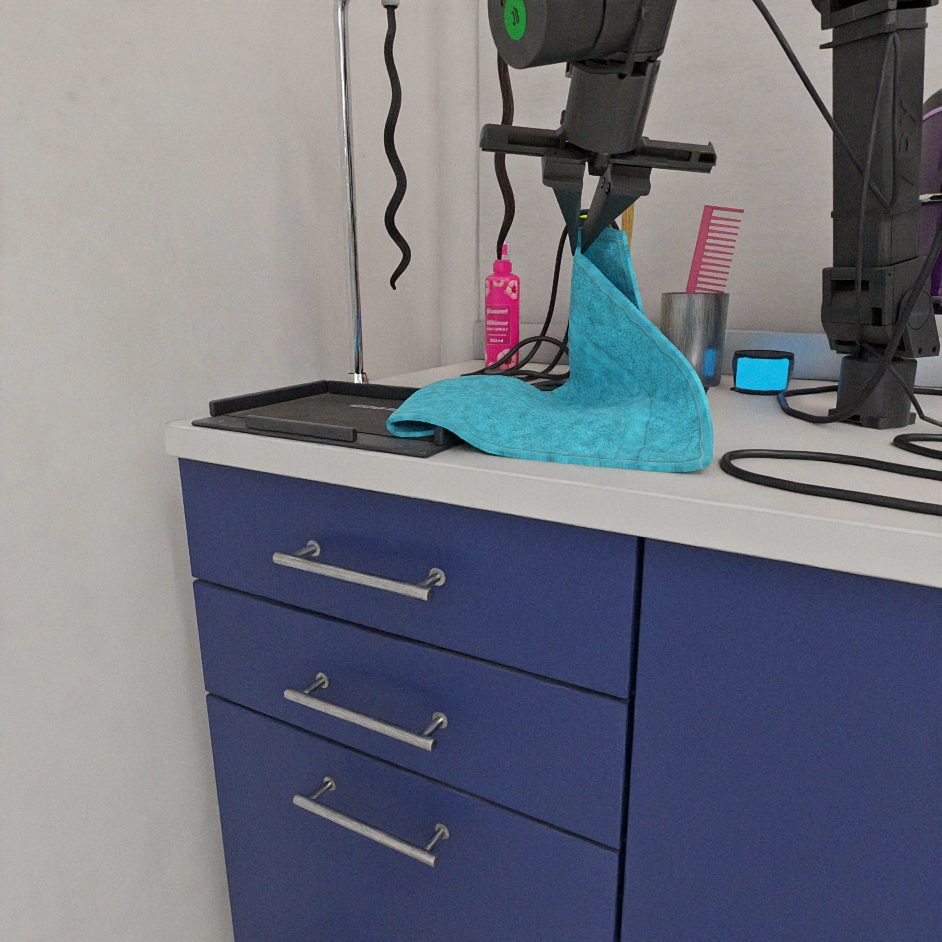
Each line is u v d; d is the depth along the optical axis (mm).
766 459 548
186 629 848
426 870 670
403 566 598
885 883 462
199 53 765
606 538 502
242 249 848
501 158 721
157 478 787
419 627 605
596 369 638
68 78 653
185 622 845
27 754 700
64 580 710
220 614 731
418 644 613
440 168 1167
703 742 502
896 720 436
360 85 986
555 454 546
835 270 633
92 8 663
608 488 482
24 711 692
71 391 692
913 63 559
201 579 745
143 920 847
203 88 775
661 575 489
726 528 448
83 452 711
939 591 409
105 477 734
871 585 425
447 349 1239
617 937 590
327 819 723
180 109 754
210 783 911
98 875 786
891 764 444
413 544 587
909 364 640
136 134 716
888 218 588
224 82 797
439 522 569
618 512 481
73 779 746
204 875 922
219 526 700
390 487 571
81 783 755
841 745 456
